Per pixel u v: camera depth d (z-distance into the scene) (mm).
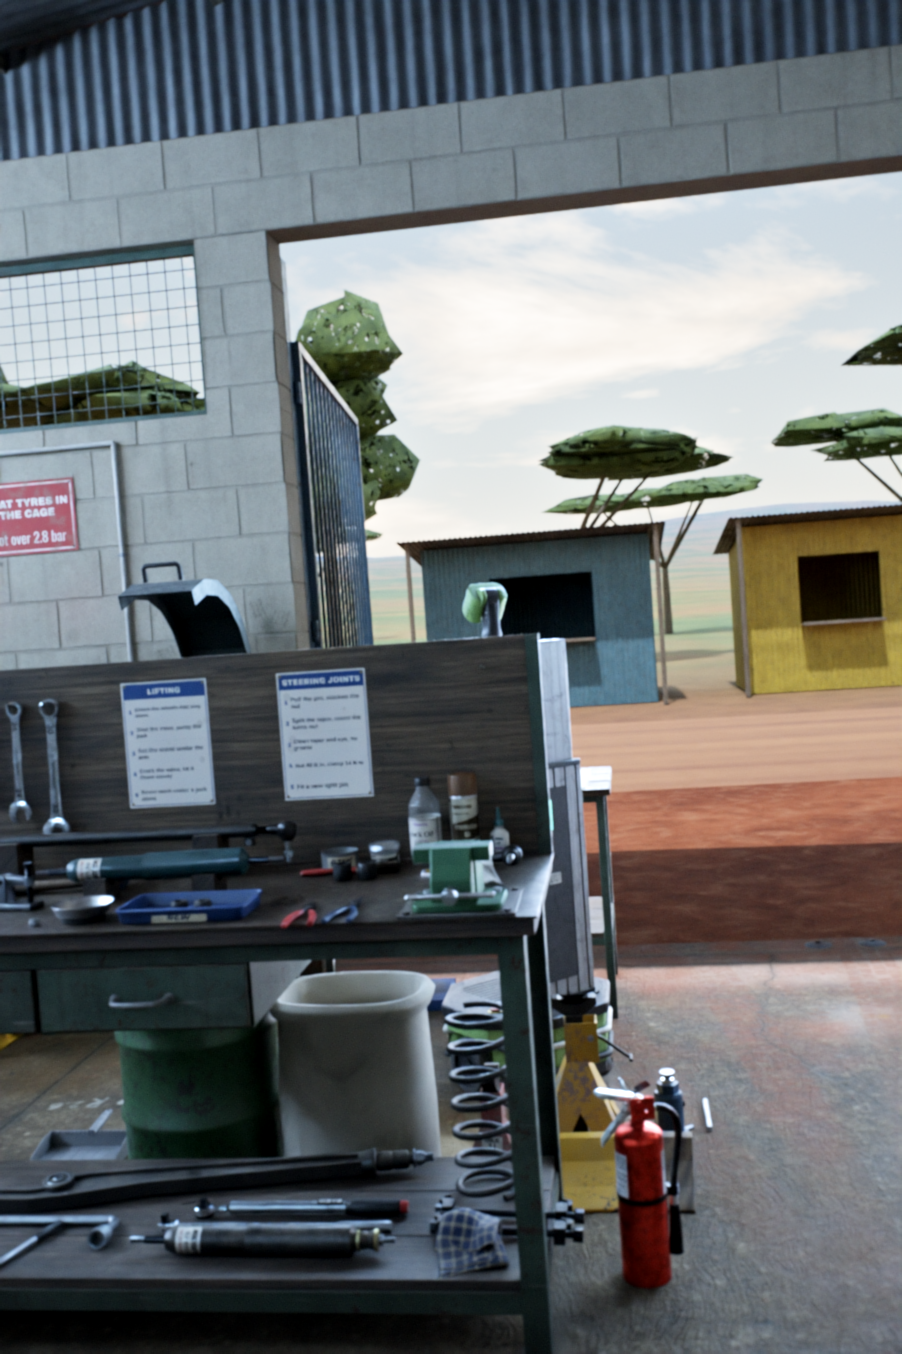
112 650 5111
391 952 2323
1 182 5069
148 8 5029
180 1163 2959
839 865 6467
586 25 4796
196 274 5058
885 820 7645
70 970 2407
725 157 4672
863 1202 2864
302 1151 3041
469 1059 3674
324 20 4947
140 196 4992
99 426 5067
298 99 4976
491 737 2826
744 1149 3184
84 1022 2409
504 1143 2995
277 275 5058
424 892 2388
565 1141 3062
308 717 2882
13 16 4914
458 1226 2453
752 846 7127
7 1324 2600
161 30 5043
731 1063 3783
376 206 4862
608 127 4724
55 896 2727
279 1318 2550
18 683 2978
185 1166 2839
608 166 4732
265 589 5008
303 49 4955
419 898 2221
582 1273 2641
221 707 2911
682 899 5962
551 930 3654
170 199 4975
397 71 4904
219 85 5021
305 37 4958
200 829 2822
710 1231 2780
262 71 4980
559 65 4831
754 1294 2516
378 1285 2371
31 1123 3696
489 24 4845
